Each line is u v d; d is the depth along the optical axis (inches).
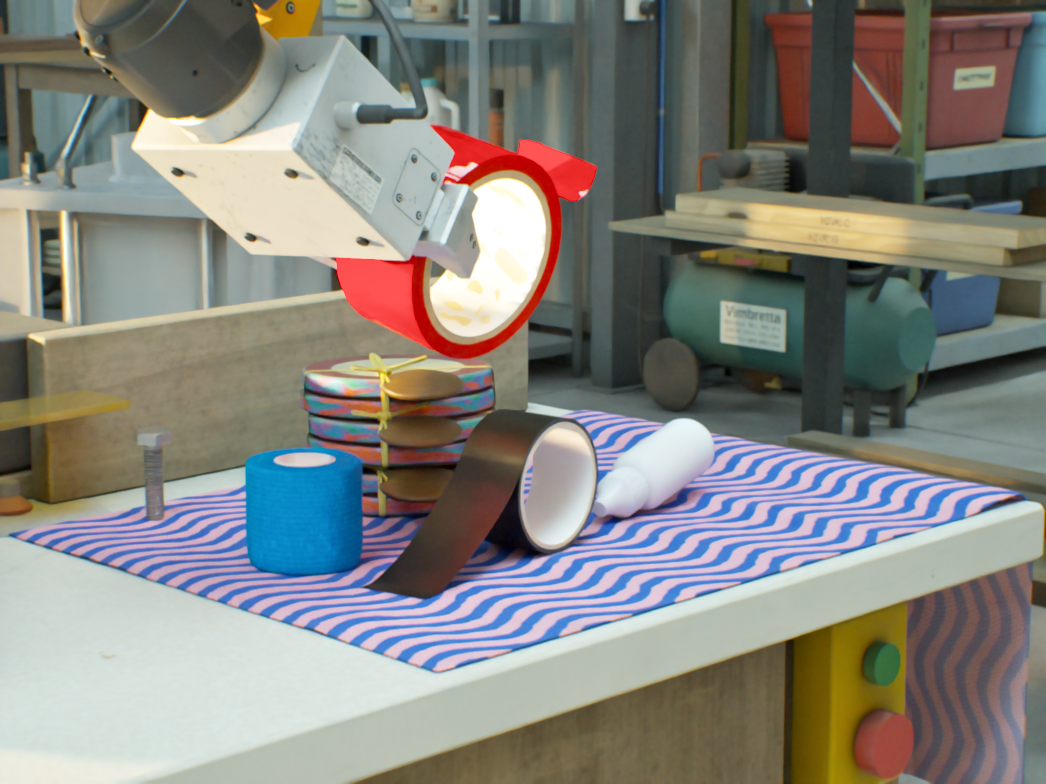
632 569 44.70
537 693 39.73
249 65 38.32
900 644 48.99
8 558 45.76
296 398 54.13
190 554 45.72
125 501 50.22
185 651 39.91
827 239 133.70
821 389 154.06
